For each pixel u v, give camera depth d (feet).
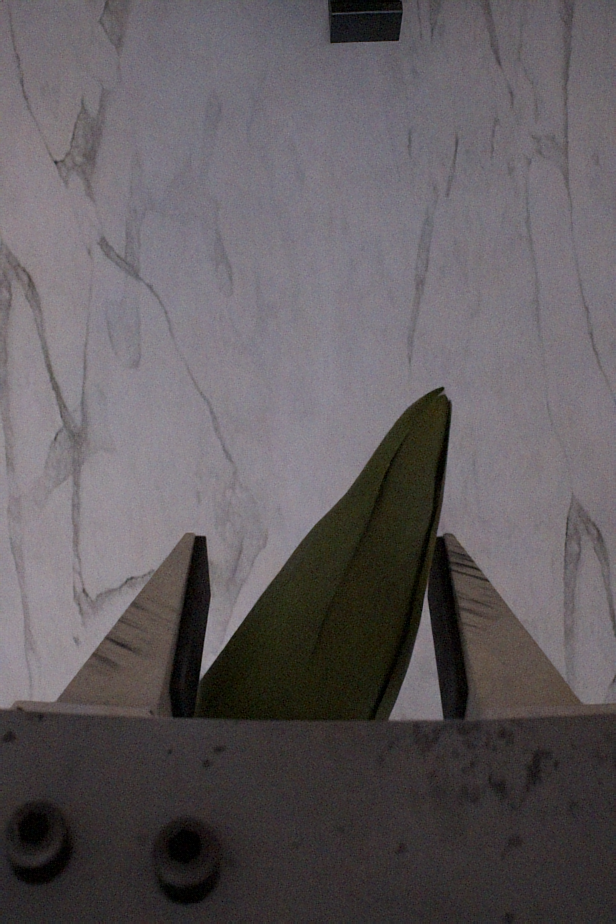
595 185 1.043
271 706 0.407
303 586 0.414
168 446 1.054
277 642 0.413
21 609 1.065
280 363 1.050
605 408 1.065
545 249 1.048
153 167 1.028
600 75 1.032
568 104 1.034
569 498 1.073
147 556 1.064
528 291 1.051
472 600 0.407
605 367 1.061
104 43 1.014
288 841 0.223
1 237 1.029
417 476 0.414
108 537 1.061
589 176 1.042
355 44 1.023
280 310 1.046
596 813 0.225
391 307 1.049
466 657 0.380
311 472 1.061
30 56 1.012
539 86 1.032
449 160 1.037
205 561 0.458
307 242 1.040
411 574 0.414
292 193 1.035
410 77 1.028
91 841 0.222
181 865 0.206
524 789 0.233
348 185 1.036
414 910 0.206
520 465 1.068
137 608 0.405
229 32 1.018
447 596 0.421
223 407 1.053
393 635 0.412
